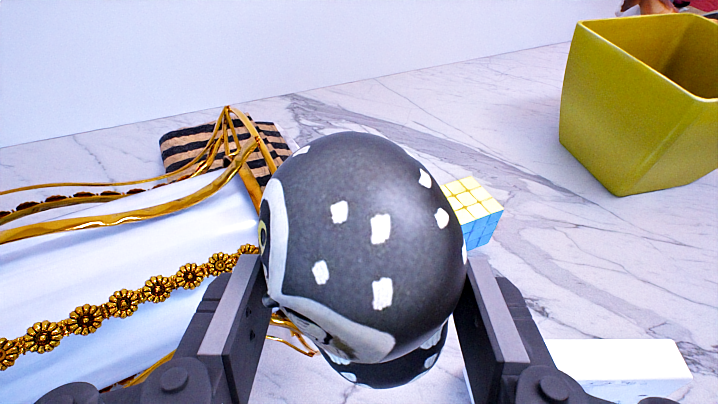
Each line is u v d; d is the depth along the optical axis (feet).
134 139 1.836
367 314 0.280
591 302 1.369
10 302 0.720
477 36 2.449
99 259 0.779
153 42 1.721
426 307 0.288
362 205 0.286
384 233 0.282
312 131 1.949
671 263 1.504
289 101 2.118
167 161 1.580
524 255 1.493
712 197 1.771
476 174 1.794
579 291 1.397
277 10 1.849
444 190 1.441
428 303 0.288
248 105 2.073
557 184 1.777
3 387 0.717
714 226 1.649
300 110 2.066
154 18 1.663
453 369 1.186
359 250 0.279
